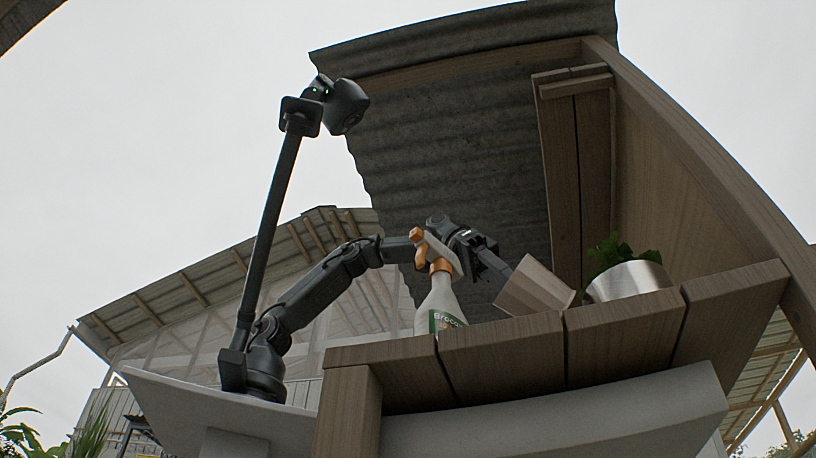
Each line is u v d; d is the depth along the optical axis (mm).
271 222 616
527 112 1121
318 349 3959
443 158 1260
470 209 1377
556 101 836
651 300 378
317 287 808
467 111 1158
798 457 1322
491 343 398
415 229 626
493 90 1097
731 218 448
